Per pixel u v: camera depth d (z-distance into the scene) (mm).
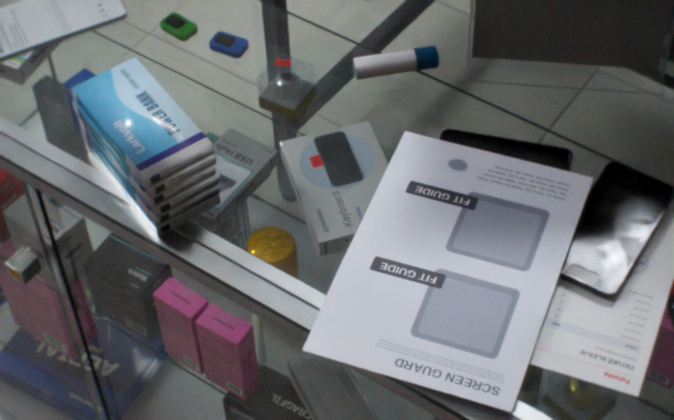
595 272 1319
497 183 1384
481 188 1381
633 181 1395
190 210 1371
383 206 1372
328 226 1733
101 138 1367
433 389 1250
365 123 1850
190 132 1335
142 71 1394
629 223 1359
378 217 1363
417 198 1377
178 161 1312
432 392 1248
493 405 1223
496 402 1225
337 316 1293
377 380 1277
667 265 1324
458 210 1364
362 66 1491
